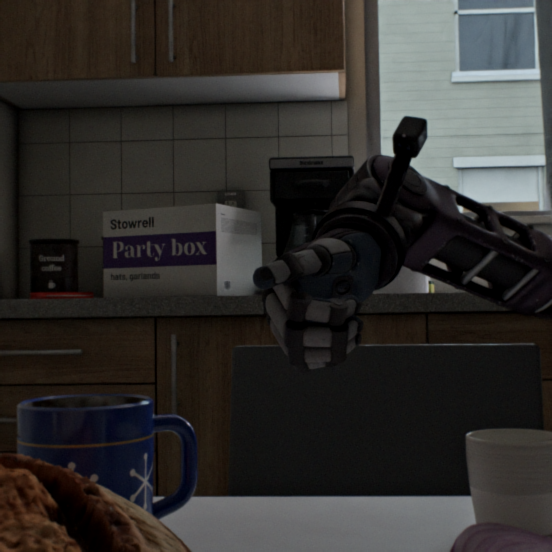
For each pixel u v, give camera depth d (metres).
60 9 2.191
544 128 6.938
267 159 2.467
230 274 1.940
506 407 1.037
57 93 2.328
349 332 0.510
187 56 2.166
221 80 2.219
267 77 2.197
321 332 0.503
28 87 2.259
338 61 2.141
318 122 2.461
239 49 2.158
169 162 2.484
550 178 6.877
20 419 0.501
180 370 1.876
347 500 0.674
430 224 0.660
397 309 1.812
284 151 2.464
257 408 1.087
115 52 2.178
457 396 1.049
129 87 2.276
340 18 2.145
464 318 1.842
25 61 2.192
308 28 2.149
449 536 0.567
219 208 1.904
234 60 2.158
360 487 1.046
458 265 0.703
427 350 1.066
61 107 2.492
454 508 0.643
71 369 1.891
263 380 1.093
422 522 0.603
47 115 2.512
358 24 2.468
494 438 0.611
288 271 0.497
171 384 1.835
